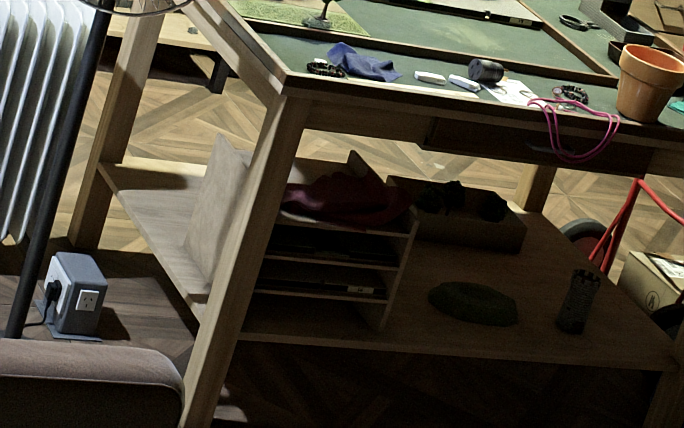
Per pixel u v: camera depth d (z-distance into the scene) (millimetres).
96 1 5881
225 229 4145
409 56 4188
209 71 6124
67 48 4306
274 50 3948
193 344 4394
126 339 4320
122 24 5822
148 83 5860
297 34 4071
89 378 2856
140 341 4331
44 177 4428
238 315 3981
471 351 4269
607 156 4215
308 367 4460
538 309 4584
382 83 3948
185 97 5845
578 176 6263
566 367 4885
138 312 4457
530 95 4190
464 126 4038
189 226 4298
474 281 4623
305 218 4037
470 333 4344
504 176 6051
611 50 4645
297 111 3863
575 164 4188
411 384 4538
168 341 4371
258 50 3879
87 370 2860
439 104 3929
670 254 5856
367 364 4565
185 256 4266
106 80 5776
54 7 4295
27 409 2807
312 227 4025
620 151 4224
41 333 4228
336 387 4411
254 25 4023
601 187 6231
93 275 4258
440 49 4232
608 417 4693
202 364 3991
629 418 4723
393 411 4387
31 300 3966
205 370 3997
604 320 4642
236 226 3944
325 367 4486
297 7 4199
